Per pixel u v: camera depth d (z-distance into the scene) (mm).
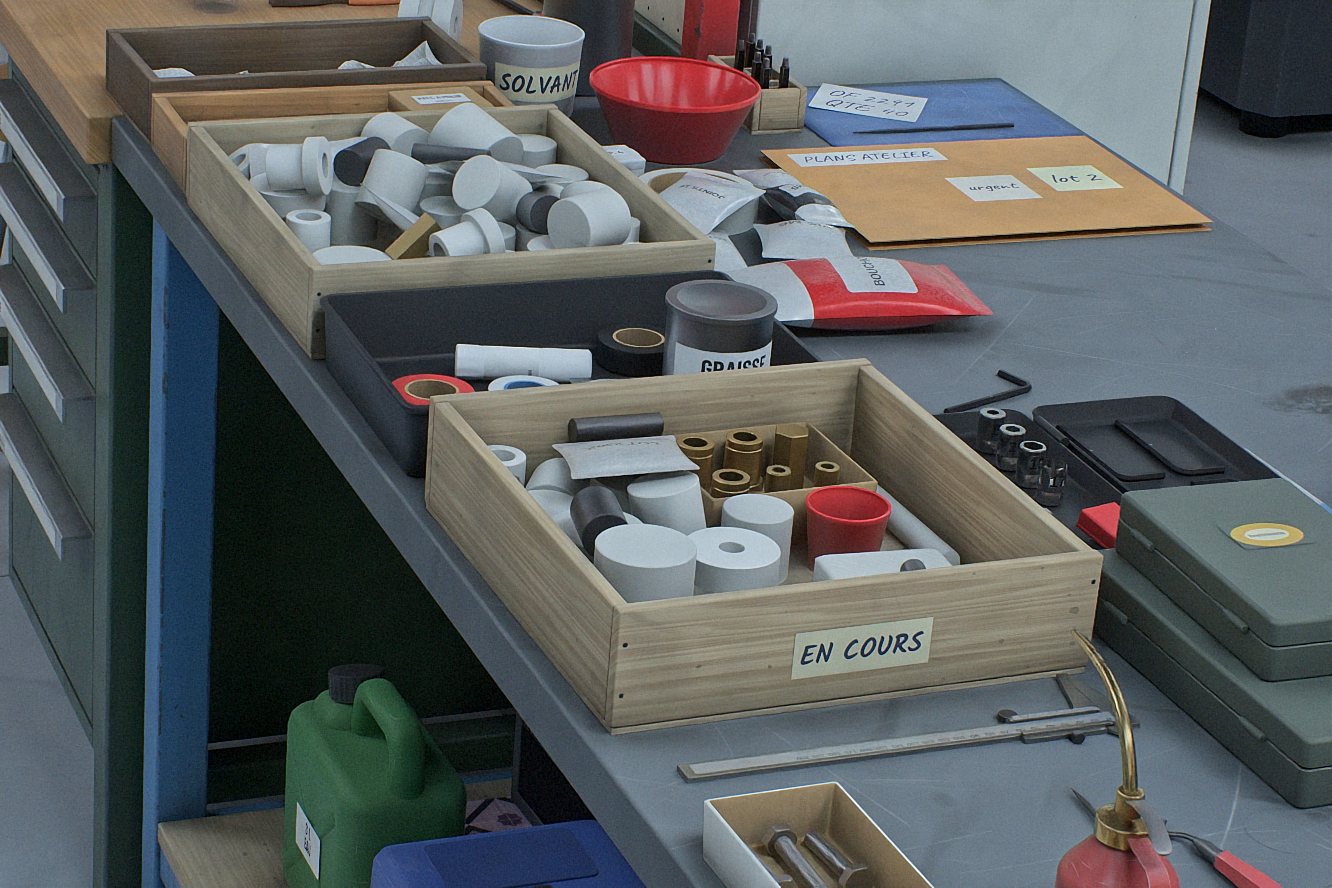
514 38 2994
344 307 2367
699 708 1915
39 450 3324
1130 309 2621
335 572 3235
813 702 1947
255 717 3266
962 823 1836
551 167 2679
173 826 3069
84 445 3152
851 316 2497
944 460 2145
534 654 1987
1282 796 1891
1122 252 2747
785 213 2710
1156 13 3241
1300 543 2013
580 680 1933
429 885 2660
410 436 2198
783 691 1934
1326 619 1920
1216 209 5624
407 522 2173
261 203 2488
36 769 3552
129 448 3043
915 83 3153
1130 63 3252
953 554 2118
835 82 3136
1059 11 3198
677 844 1791
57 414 3110
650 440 2127
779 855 1779
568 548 1941
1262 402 2458
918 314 2512
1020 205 2815
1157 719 1970
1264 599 1936
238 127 2661
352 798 2787
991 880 1781
